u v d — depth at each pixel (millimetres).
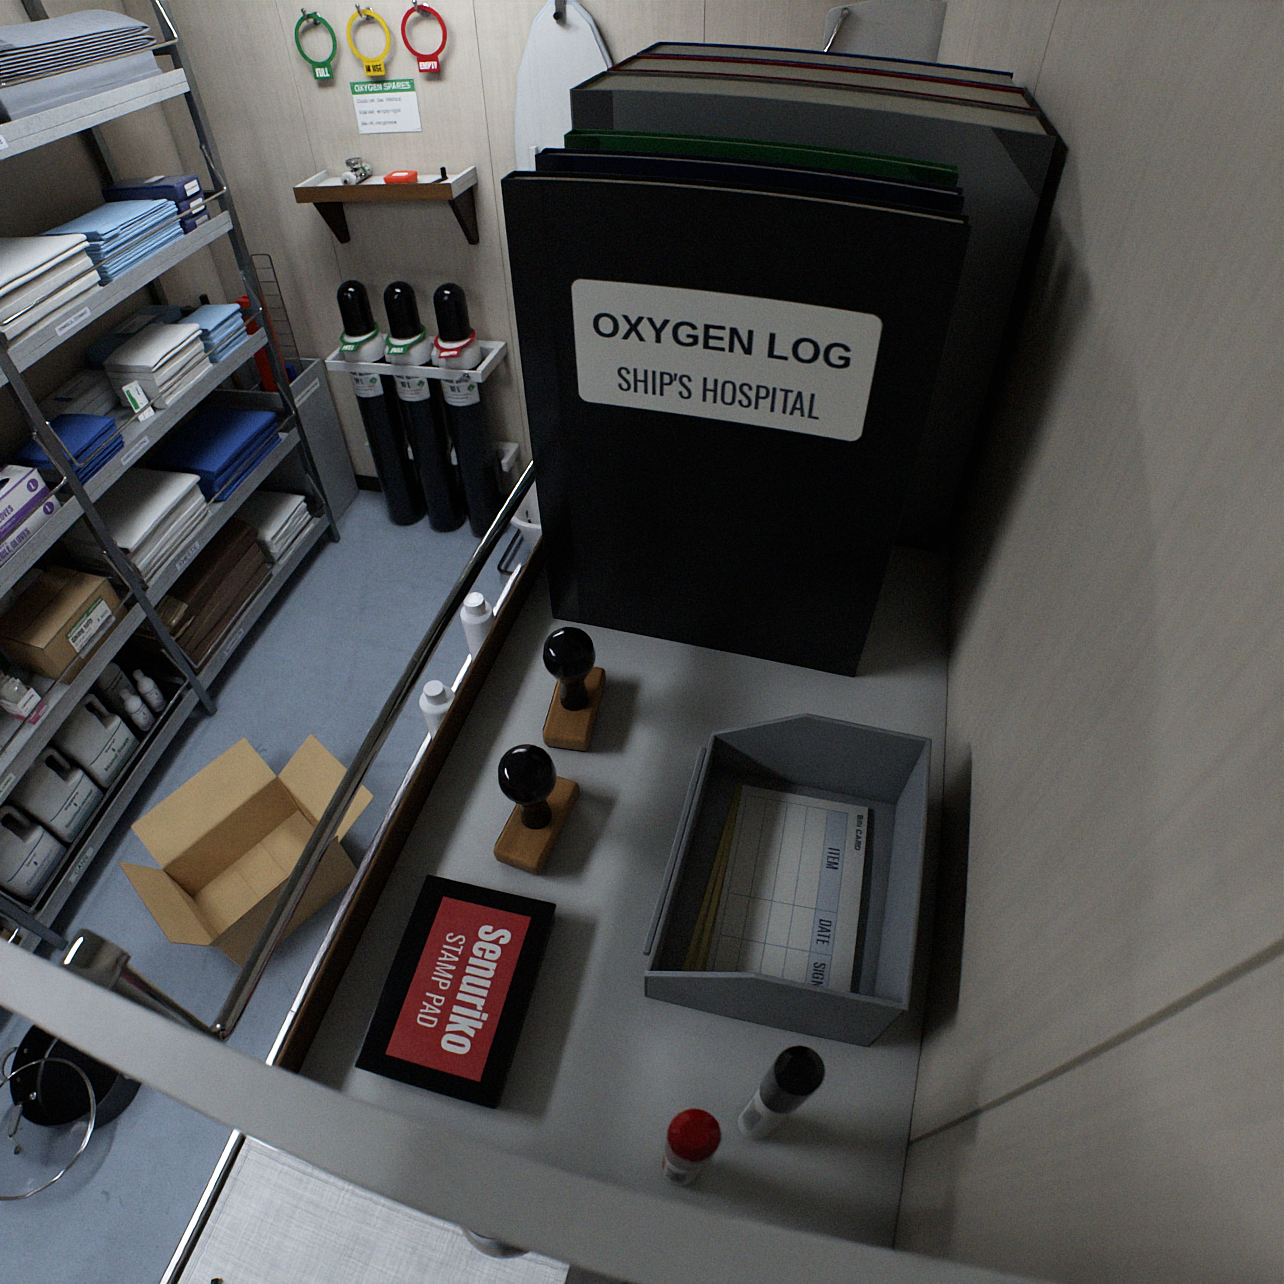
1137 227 263
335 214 2179
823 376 372
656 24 1623
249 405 2578
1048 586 334
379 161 2064
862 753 431
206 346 2117
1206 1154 133
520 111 1833
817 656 522
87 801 1990
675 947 409
